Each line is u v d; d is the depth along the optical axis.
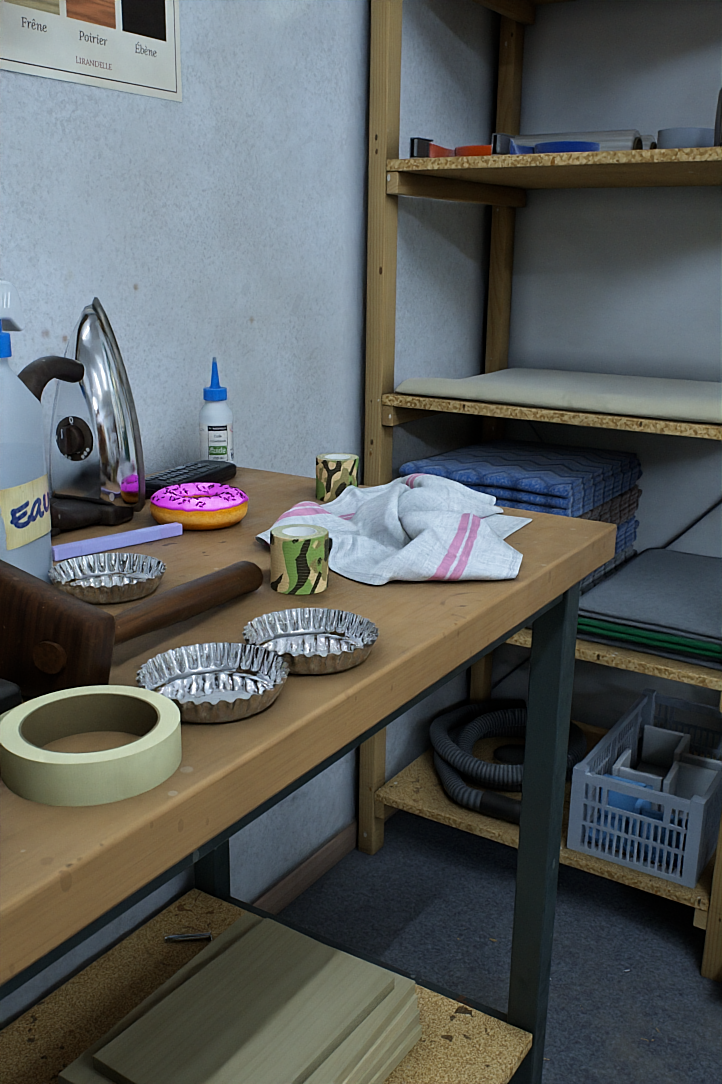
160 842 0.546
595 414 1.573
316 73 1.555
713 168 1.511
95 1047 1.148
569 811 1.905
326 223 1.638
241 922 1.368
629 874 1.712
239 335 1.499
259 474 1.357
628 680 2.196
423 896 1.879
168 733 0.573
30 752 0.549
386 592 0.894
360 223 1.719
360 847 2.014
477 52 1.965
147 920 1.531
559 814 1.218
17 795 0.554
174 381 1.399
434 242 1.940
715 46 1.832
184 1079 1.082
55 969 1.381
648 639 1.627
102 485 1.082
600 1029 1.559
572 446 2.013
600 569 1.894
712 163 1.430
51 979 1.377
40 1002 1.317
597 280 2.041
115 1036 1.165
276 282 1.553
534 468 1.764
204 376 1.449
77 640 0.640
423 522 0.968
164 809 0.545
